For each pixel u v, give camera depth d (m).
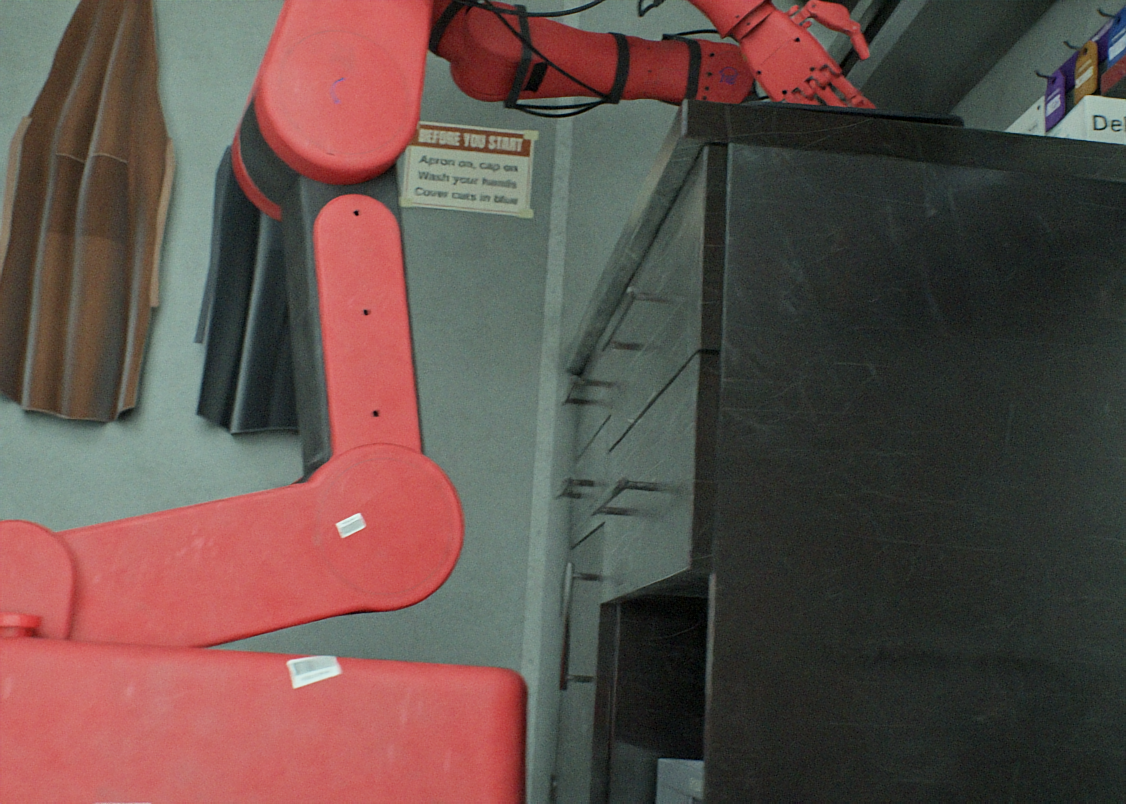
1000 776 1.093
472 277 2.130
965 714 1.101
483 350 2.108
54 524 1.983
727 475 1.120
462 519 1.225
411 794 0.990
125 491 2.004
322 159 1.234
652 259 1.437
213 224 2.044
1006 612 1.122
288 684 0.993
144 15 2.121
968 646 1.113
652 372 1.375
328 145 1.237
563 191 2.176
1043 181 1.208
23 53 2.126
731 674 1.087
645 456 1.376
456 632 2.014
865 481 1.132
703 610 1.630
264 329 1.987
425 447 2.066
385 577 1.186
